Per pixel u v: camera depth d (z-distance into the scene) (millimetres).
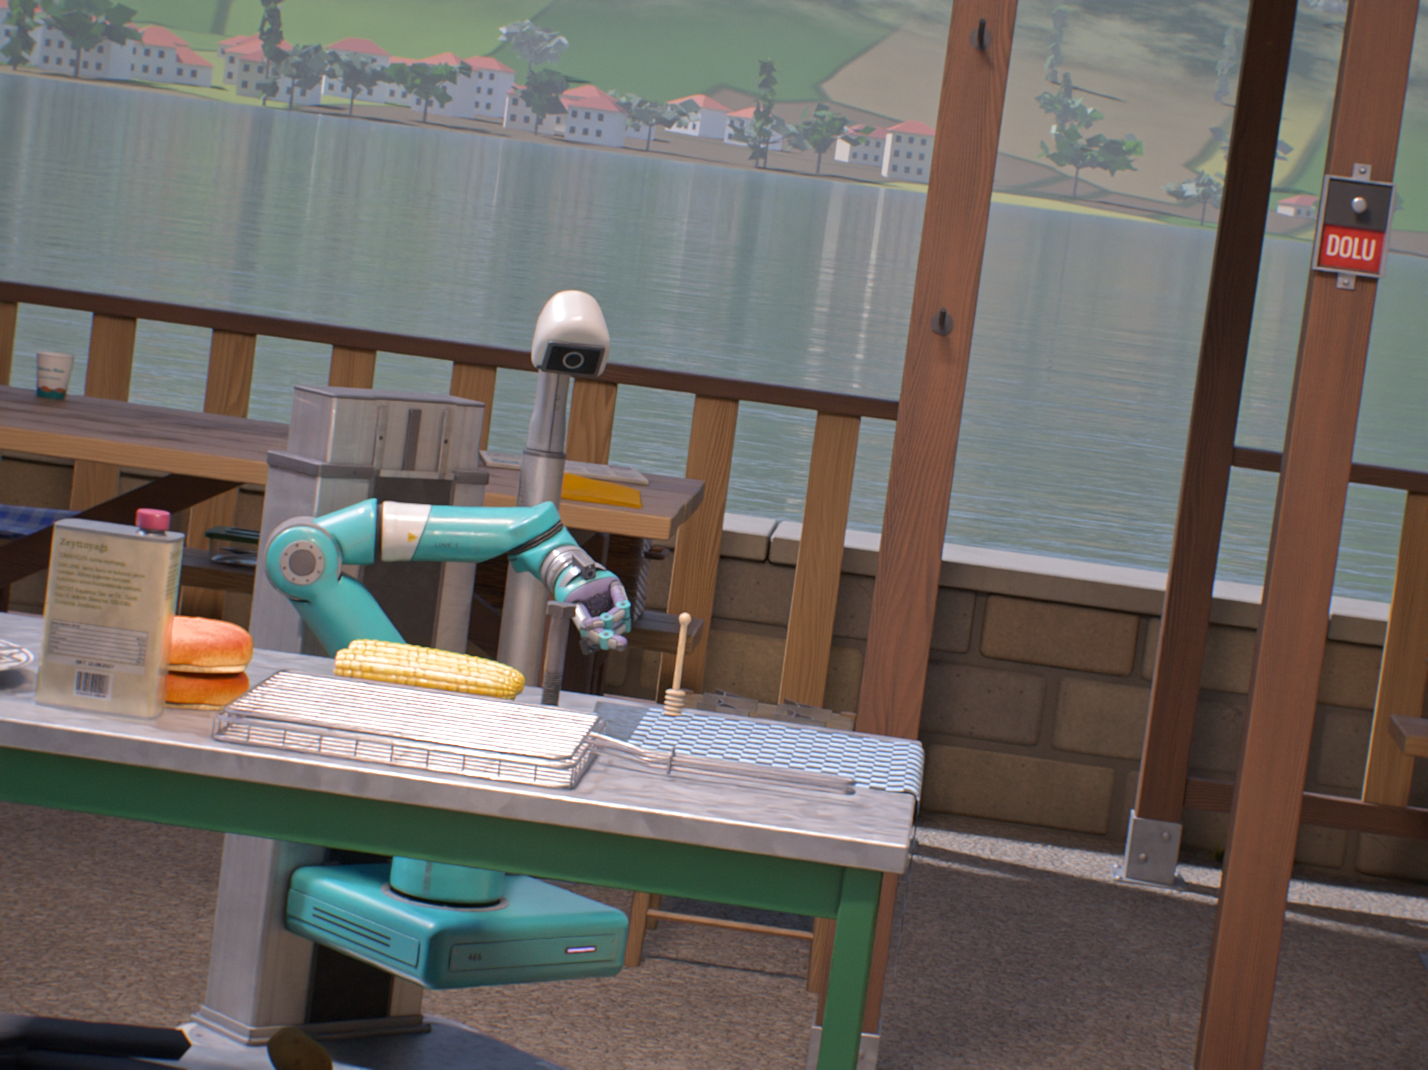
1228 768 7796
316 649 4244
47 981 5432
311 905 4229
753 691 7848
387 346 7414
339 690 3790
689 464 7418
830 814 3460
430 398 4324
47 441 6011
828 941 5218
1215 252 7305
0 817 6564
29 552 6669
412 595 4326
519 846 3409
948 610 7797
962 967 6367
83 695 3481
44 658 3482
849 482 7399
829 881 3392
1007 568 7759
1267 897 5170
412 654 3849
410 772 3390
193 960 5681
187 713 3550
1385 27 5052
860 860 3356
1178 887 7368
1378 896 7591
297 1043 3901
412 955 4088
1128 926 6925
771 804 3472
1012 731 7812
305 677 3683
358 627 4131
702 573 7436
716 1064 5462
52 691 3483
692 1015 5752
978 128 5102
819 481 7403
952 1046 5773
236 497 7490
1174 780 7374
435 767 3406
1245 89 7244
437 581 4348
